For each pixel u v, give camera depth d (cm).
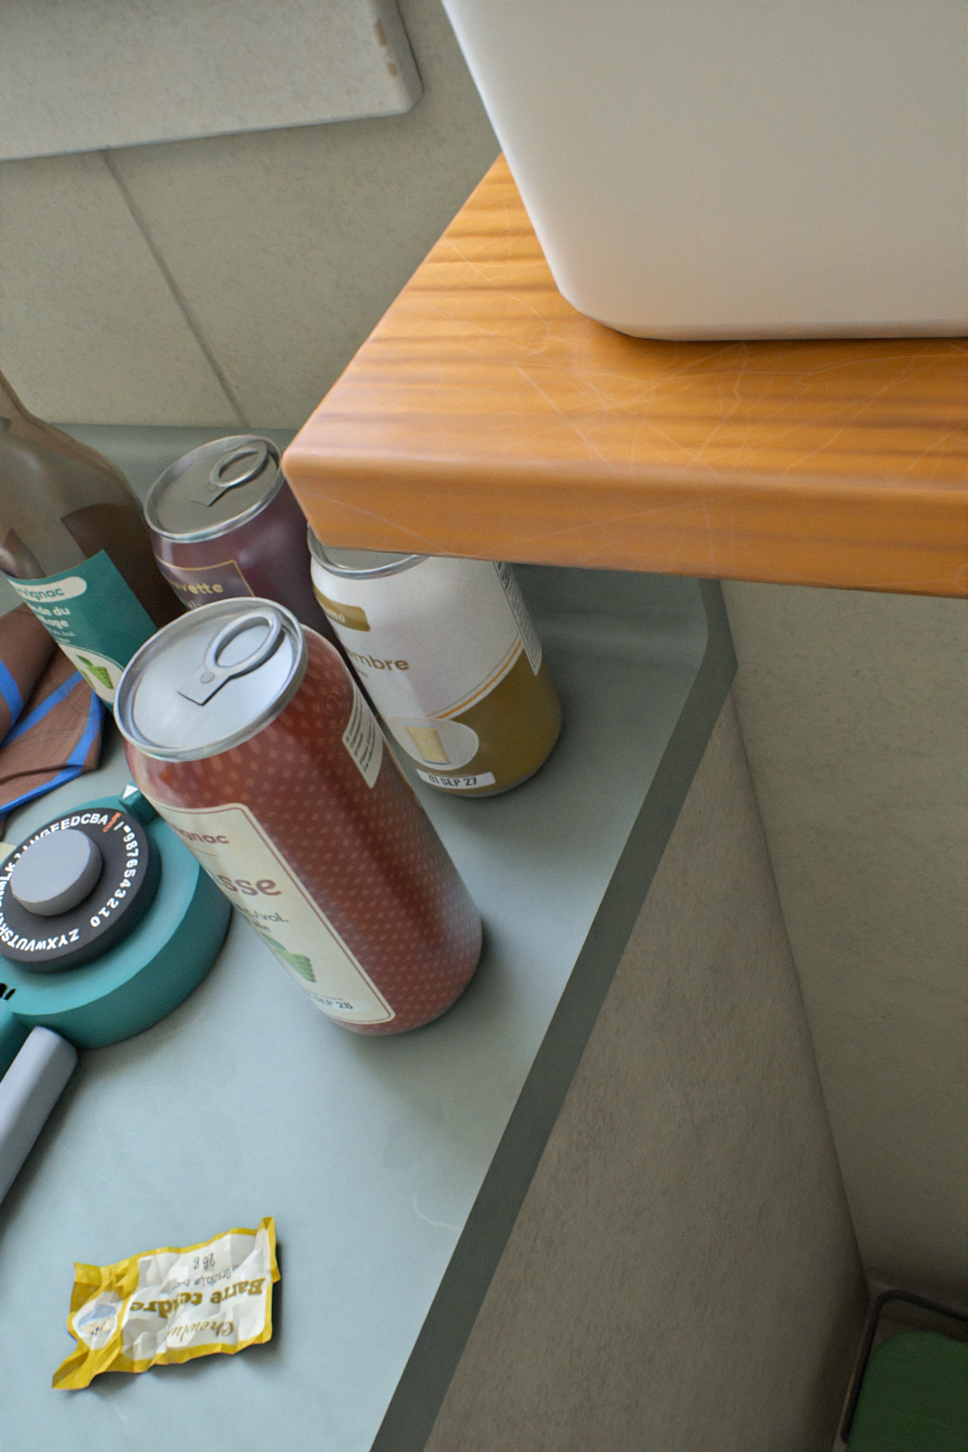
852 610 48.6
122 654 52.0
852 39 13.7
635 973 49.8
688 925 54.7
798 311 16.9
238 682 33.5
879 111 14.3
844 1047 78.3
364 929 37.8
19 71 42.9
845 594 48.1
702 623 49.8
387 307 46.3
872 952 67.9
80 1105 45.6
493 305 20.9
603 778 47.7
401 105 37.9
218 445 48.0
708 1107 61.4
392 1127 41.3
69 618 50.5
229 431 55.2
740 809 58.9
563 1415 49.9
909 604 47.1
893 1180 91.9
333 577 41.2
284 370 51.2
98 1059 46.7
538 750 47.2
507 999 42.9
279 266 46.9
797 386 17.2
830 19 13.7
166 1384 38.2
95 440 58.4
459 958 41.6
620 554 18.4
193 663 34.6
